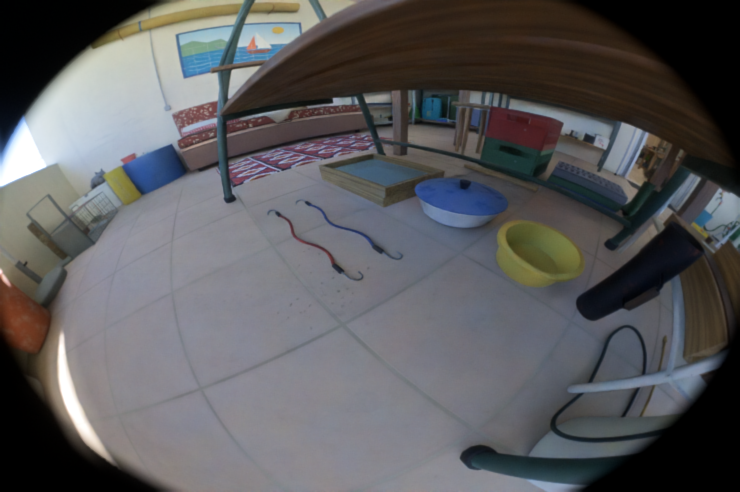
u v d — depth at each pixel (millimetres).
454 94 2220
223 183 705
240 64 334
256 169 1117
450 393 234
